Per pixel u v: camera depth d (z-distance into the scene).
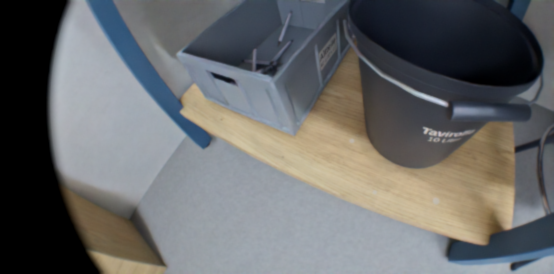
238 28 0.560
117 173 0.446
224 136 0.469
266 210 0.537
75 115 0.298
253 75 0.338
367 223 0.505
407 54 0.443
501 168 0.371
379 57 0.210
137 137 0.509
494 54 0.310
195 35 0.625
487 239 0.290
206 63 0.375
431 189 0.367
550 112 0.657
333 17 0.452
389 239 0.474
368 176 0.394
